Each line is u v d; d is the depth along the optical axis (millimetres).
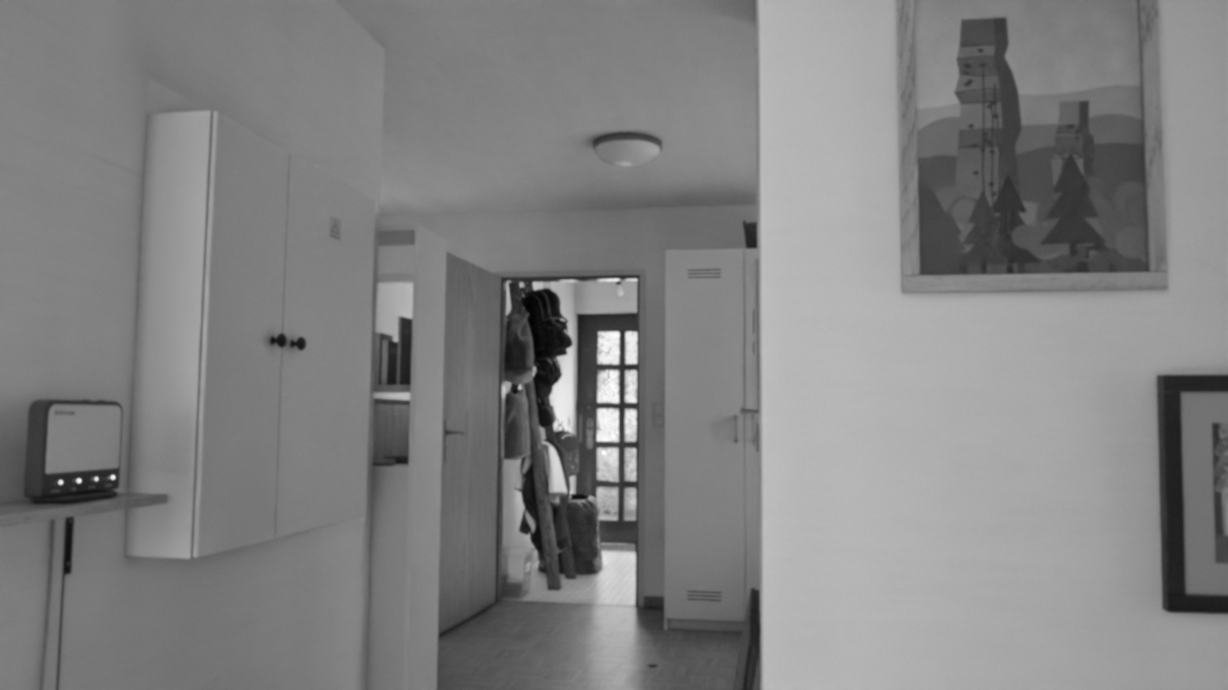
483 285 5349
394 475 3085
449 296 4834
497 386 5575
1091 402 1065
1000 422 1079
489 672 4013
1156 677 1030
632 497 10581
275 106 2465
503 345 5707
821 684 1086
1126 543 1047
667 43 3134
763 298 1135
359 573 2973
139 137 1916
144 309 1900
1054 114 1083
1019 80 1092
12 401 1581
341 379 2487
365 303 2643
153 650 1950
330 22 2788
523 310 5924
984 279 1077
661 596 5382
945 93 1105
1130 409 1058
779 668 1095
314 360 2335
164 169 1920
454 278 4906
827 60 1148
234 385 1974
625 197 5340
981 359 1089
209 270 1887
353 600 2927
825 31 1151
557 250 5657
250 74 2342
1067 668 1045
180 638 2042
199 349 1873
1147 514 1046
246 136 2025
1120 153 1069
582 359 8425
